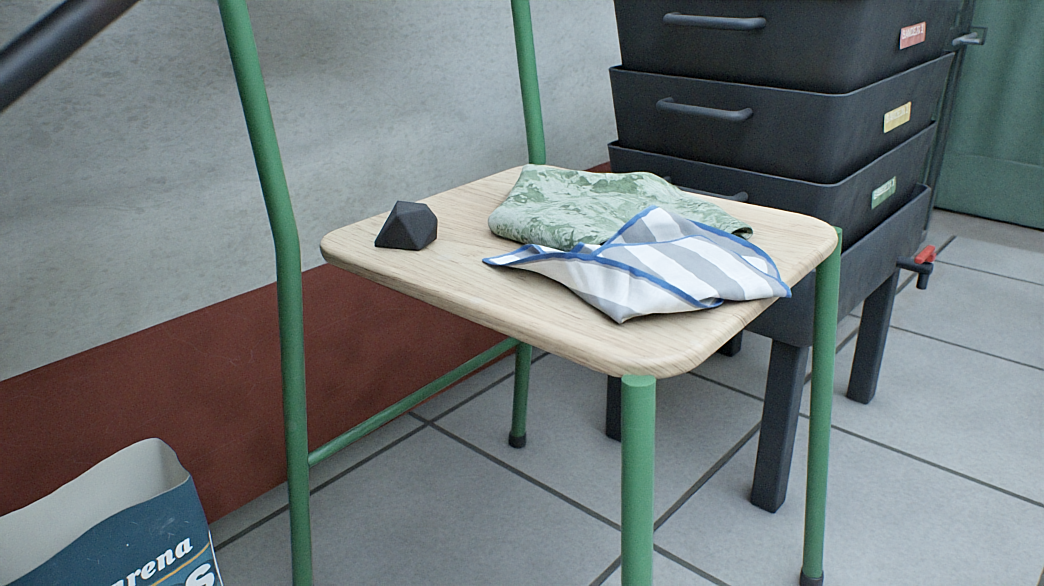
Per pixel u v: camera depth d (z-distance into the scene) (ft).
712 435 3.892
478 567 3.111
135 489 2.459
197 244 2.982
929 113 3.456
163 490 2.506
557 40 4.238
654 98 3.049
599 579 3.041
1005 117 6.318
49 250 2.590
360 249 2.229
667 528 3.294
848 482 3.543
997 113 6.351
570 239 2.076
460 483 3.588
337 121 3.311
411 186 3.726
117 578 2.151
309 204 3.317
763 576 3.039
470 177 4.014
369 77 3.374
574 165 4.657
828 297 2.453
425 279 2.027
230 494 3.406
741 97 2.796
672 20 2.752
